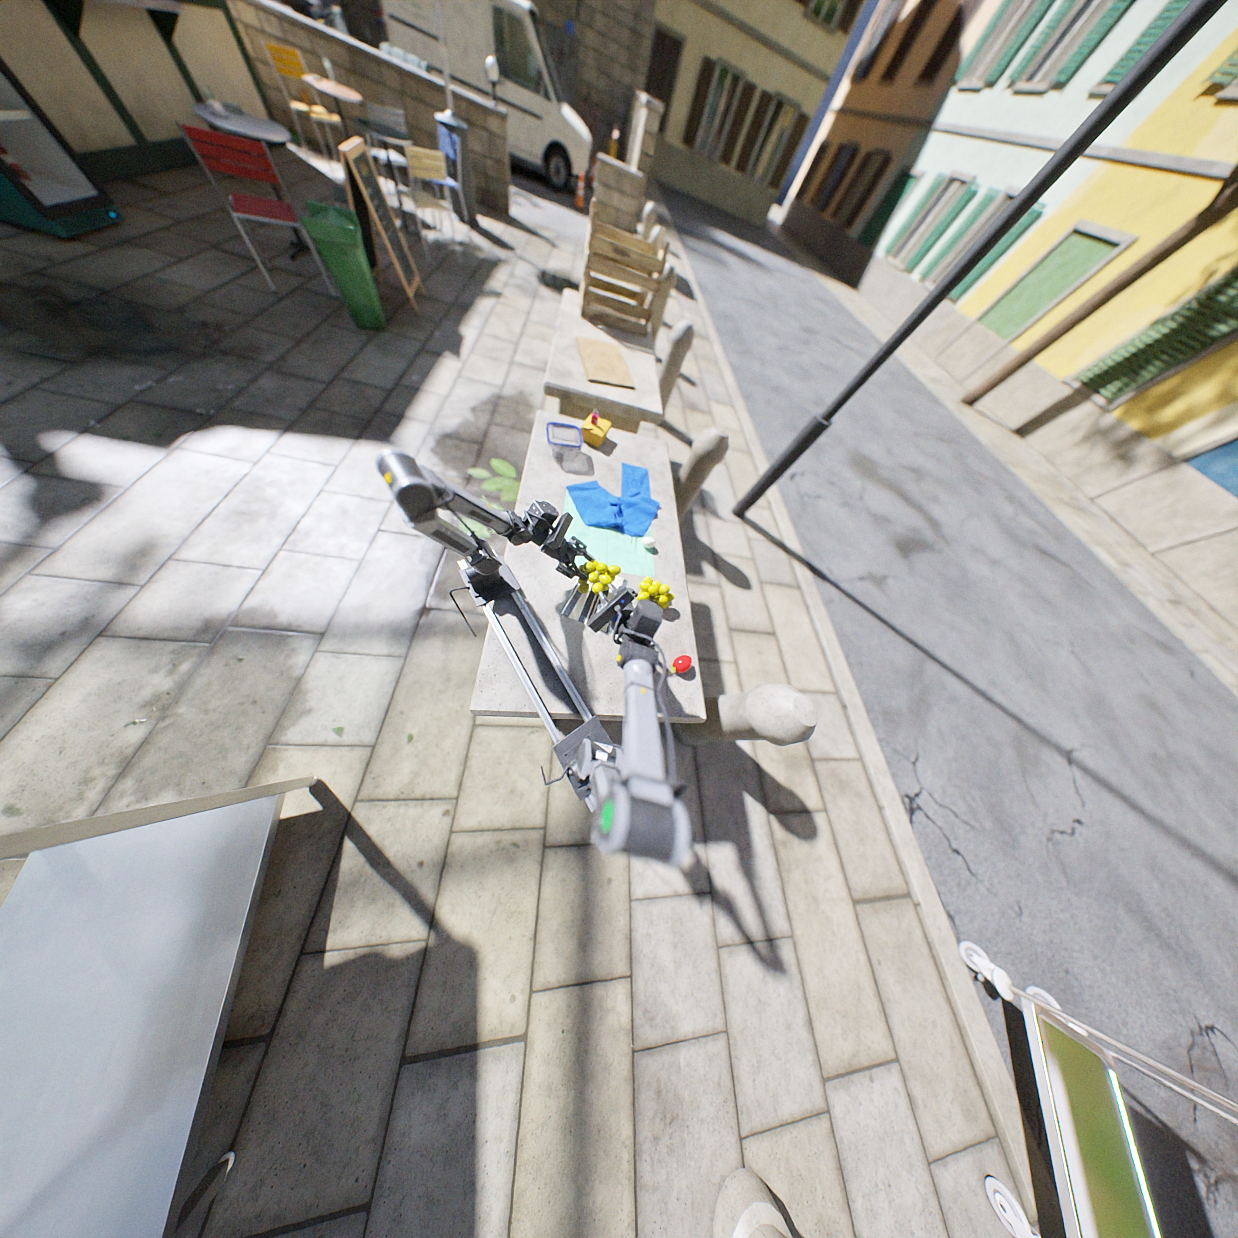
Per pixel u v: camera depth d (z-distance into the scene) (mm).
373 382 2253
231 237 2690
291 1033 866
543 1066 950
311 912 981
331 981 926
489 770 1284
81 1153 632
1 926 732
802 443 1933
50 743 1013
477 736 1333
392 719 1284
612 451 1294
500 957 1037
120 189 2616
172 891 819
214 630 1277
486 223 4541
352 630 1411
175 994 747
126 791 1005
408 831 1130
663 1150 931
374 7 6513
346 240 2085
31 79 2213
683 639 924
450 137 3454
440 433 2174
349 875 1040
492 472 2119
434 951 1007
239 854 880
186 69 3000
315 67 3916
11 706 1031
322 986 918
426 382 2408
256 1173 760
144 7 2696
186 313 2111
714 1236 876
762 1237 833
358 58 3859
